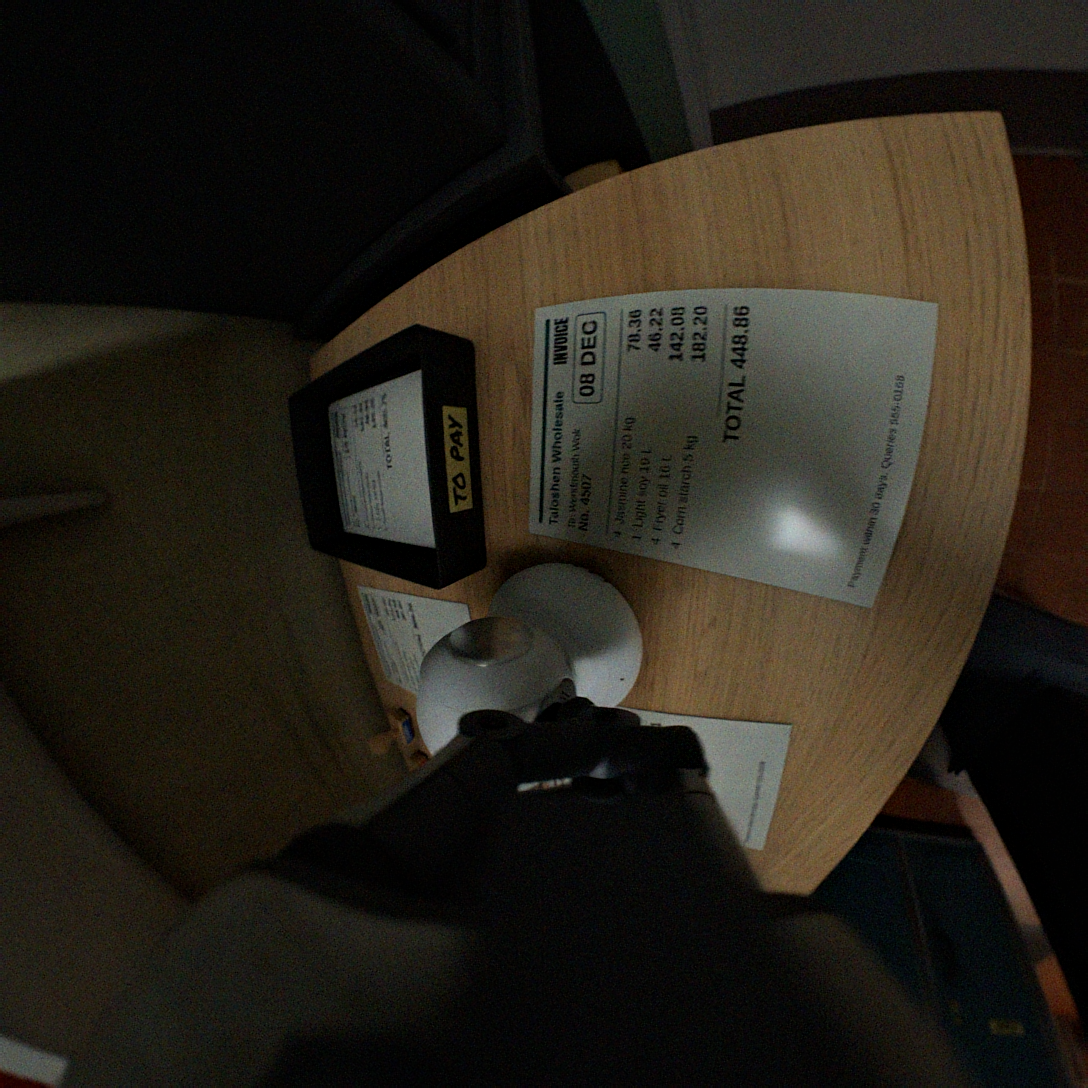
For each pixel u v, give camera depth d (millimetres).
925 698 116
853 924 435
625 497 183
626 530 188
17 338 94
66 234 70
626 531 188
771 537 146
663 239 127
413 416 245
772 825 184
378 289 255
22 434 115
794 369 118
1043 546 357
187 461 243
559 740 78
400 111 94
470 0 71
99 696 176
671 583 184
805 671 153
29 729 118
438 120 104
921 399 91
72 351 133
